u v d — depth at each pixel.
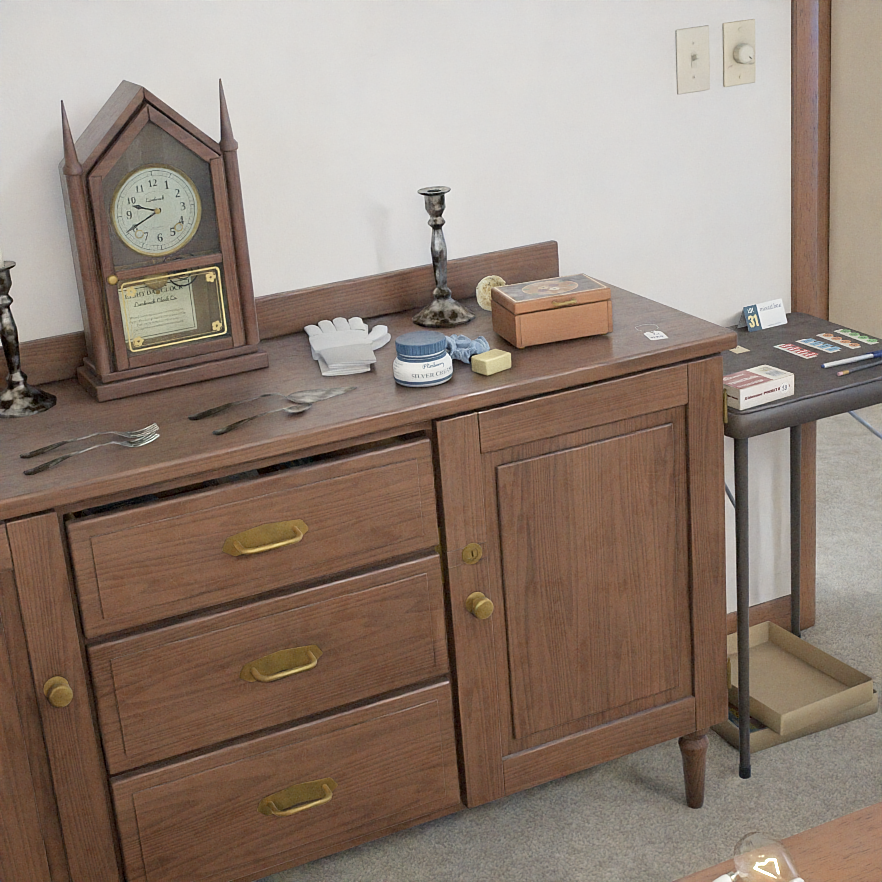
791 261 3.103
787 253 3.095
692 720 2.675
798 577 3.266
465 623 2.418
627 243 2.929
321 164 2.626
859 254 4.724
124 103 2.305
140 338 2.387
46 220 2.457
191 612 2.234
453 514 2.354
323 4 2.552
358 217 2.682
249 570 2.229
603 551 2.496
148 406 2.352
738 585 2.743
